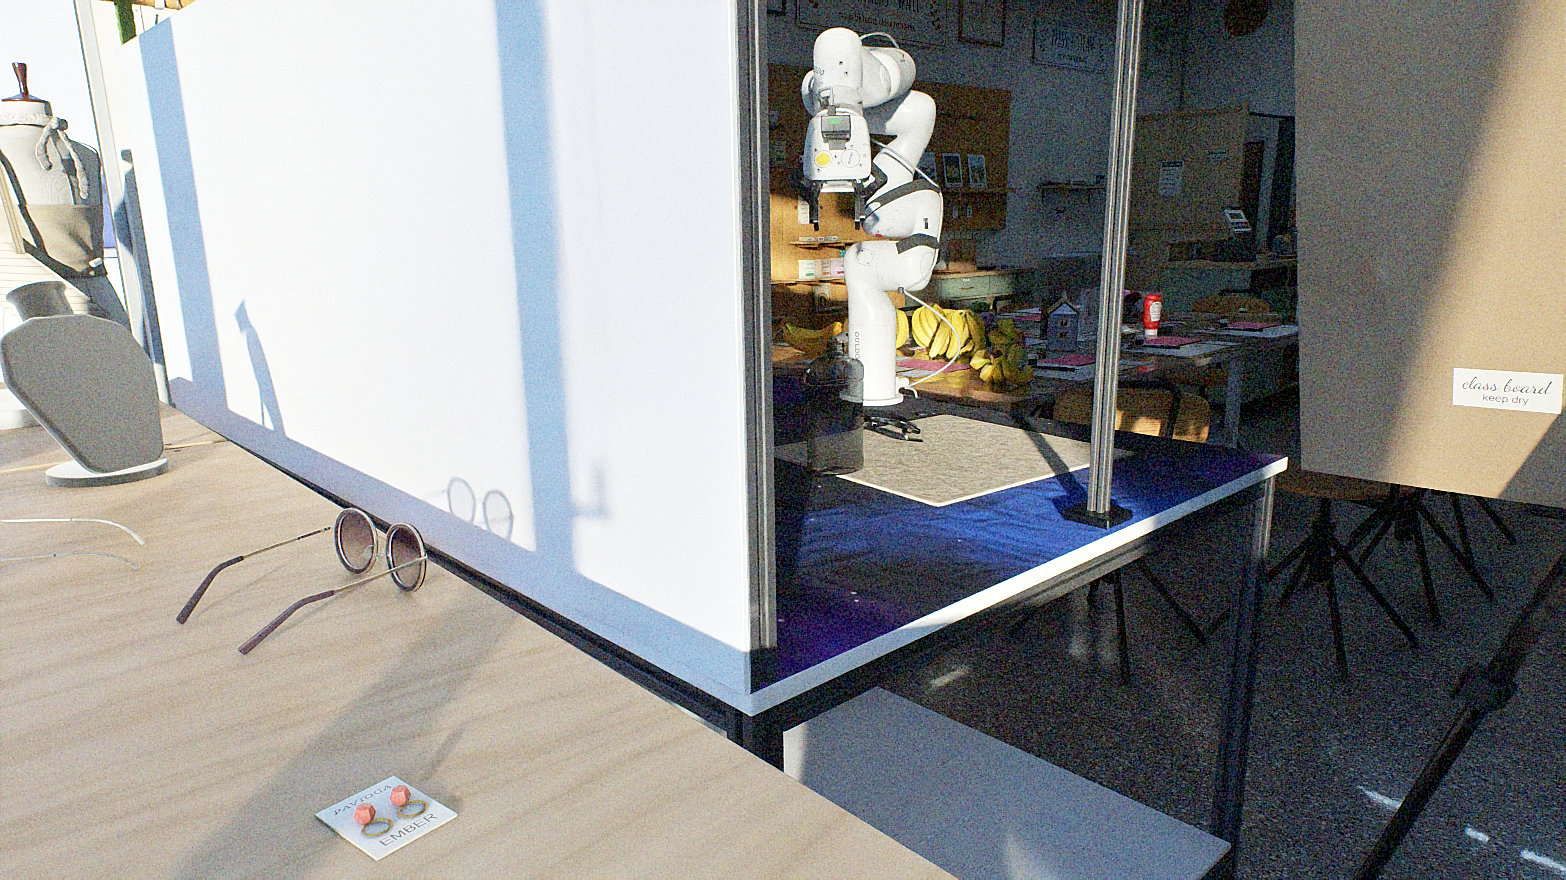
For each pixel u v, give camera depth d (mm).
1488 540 3723
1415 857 1927
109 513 1073
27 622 783
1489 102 932
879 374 1925
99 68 3053
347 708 635
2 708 645
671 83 712
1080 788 1761
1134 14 1055
